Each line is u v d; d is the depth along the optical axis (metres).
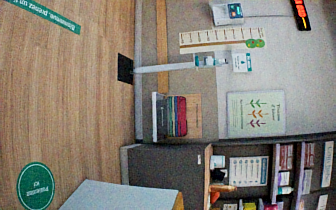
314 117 1.887
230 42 2.246
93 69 1.803
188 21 2.417
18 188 0.967
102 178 1.826
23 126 1.075
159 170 1.944
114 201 1.316
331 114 1.811
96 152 1.782
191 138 2.324
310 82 1.923
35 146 1.152
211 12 2.333
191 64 2.235
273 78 2.073
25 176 1.037
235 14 2.085
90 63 1.762
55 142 1.329
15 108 1.024
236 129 2.163
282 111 2.009
